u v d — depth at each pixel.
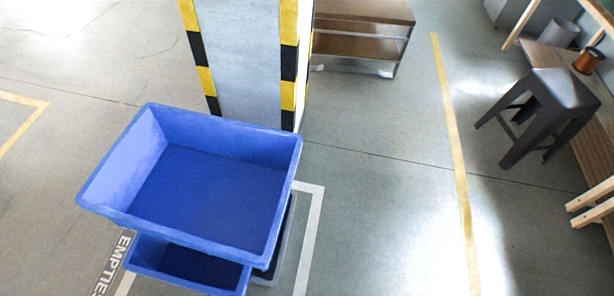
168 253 0.932
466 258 1.129
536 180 1.380
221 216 0.827
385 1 1.652
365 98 1.732
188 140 0.942
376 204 1.286
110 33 2.133
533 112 1.509
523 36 2.315
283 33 0.802
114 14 2.326
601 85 1.737
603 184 1.083
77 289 0.999
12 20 2.297
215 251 0.589
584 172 1.275
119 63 1.892
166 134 0.950
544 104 1.167
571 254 1.125
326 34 1.887
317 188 1.330
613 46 1.718
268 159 0.904
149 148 0.886
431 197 1.313
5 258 1.040
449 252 1.147
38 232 1.128
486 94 1.798
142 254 0.799
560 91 1.137
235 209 0.843
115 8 2.395
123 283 1.028
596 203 1.167
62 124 1.528
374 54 1.760
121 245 1.122
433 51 2.086
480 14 2.523
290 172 0.711
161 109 0.842
